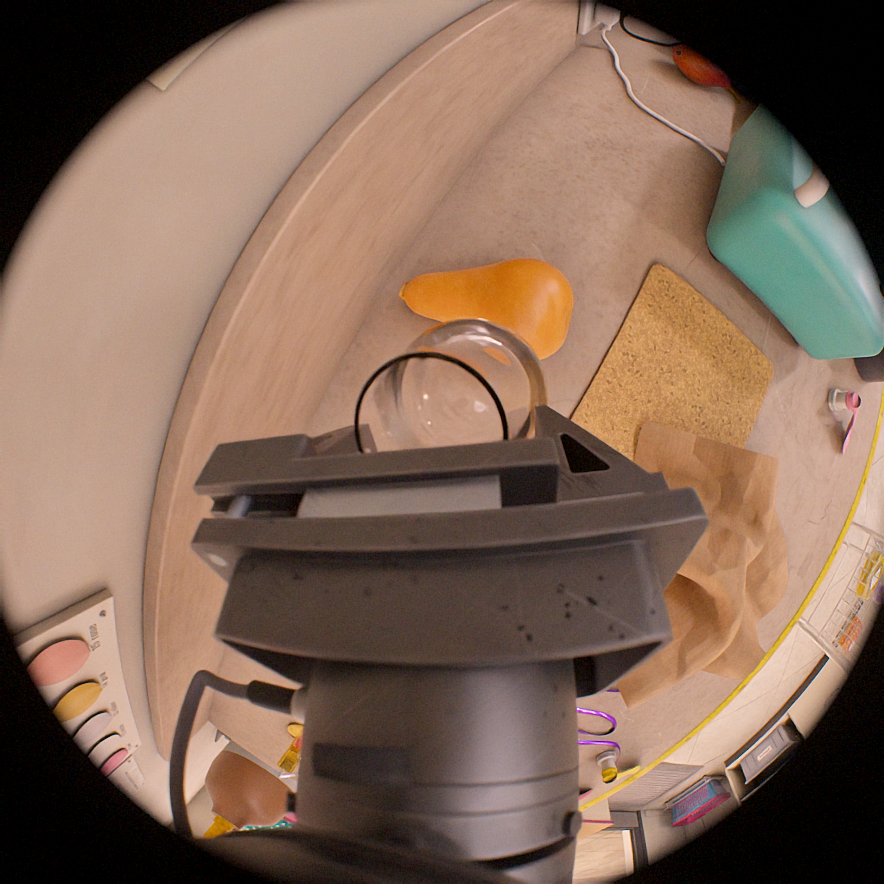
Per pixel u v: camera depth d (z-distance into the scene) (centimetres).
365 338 27.9
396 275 26.9
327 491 7.4
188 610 23.0
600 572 5.3
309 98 10.4
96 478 12.1
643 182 22.2
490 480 7.0
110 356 10.4
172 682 23.7
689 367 23.6
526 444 7.1
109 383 11.0
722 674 18.9
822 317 13.9
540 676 5.1
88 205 5.4
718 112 17.7
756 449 23.2
